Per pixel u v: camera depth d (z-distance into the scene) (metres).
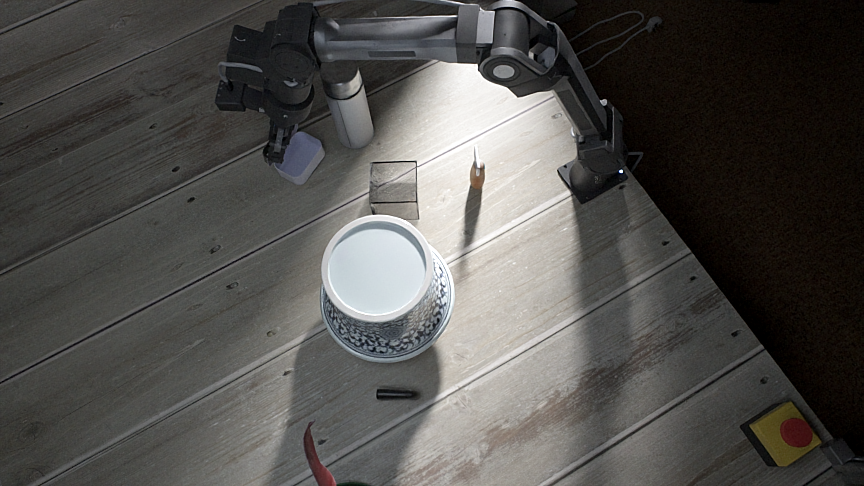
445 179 1.079
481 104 1.129
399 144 1.104
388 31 0.750
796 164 1.974
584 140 0.956
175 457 0.931
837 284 1.837
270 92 0.886
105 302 1.017
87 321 1.006
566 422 0.936
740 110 2.046
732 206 1.930
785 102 2.052
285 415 0.949
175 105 1.143
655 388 0.950
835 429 1.699
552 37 0.784
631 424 0.933
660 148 2.004
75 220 1.068
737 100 2.059
